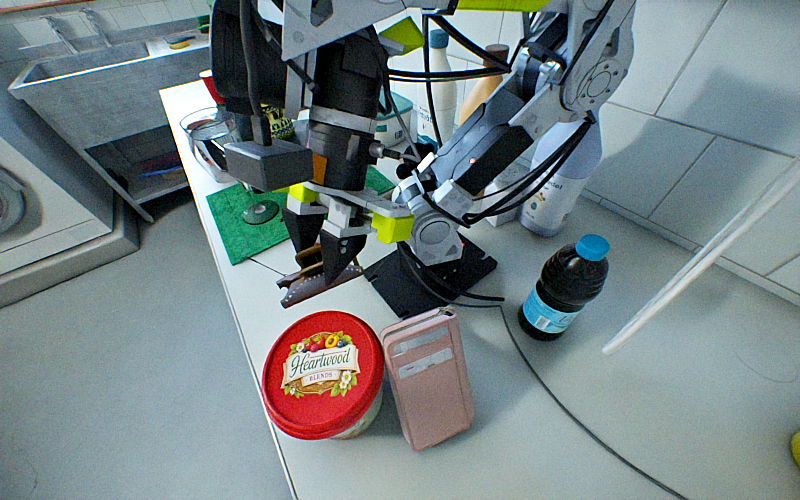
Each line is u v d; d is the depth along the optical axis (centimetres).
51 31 162.0
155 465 104.7
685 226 43.9
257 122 18.4
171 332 140.7
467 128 30.2
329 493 28.0
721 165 37.5
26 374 131.2
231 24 17.4
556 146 38.6
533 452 29.1
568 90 23.9
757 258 38.9
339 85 20.6
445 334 26.4
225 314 145.5
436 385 26.9
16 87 129.7
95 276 168.9
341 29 17.0
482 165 28.2
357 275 29.5
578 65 22.2
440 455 29.4
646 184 45.6
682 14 34.2
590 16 19.8
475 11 55.6
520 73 27.2
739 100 33.7
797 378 31.9
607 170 49.4
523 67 26.6
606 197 51.7
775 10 29.0
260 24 16.4
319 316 28.7
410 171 54.1
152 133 214.7
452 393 27.7
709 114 36.3
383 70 20.1
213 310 147.6
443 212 30.8
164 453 107.0
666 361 34.0
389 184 60.6
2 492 102.3
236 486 99.0
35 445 111.6
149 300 154.6
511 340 36.9
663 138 41.1
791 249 35.9
